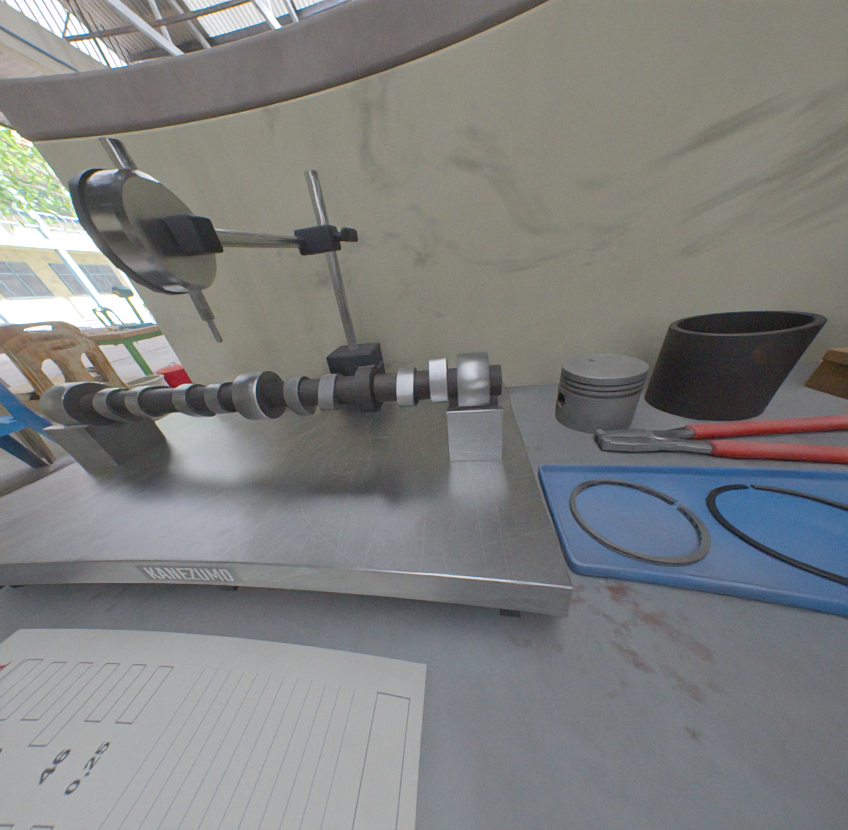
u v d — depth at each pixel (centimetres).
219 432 33.2
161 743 16.3
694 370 31.2
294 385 23.4
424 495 20.0
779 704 14.9
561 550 21.5
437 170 34.7
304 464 25.3
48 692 19.5
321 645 18.5
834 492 23.3
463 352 45.1
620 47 29.4
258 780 14.6
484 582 14.6
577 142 32.2
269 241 24.2
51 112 39.3
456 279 40.1
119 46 629.5
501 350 44.1
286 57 32.8
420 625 18.5
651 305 38.4
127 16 490.2
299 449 27.6
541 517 17.1
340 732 15.2
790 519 21.8
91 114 38.5
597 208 34.4
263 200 39.2
